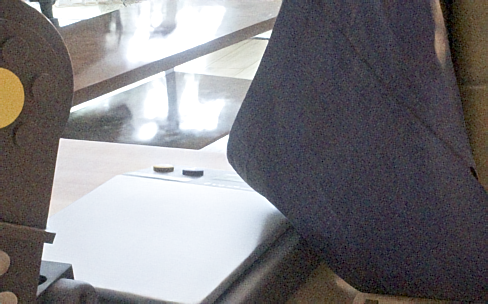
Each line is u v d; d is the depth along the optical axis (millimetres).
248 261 424
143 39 2515
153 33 2582
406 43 376
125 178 535
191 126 2646
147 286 405
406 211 377
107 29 2686
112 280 412
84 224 475
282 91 444
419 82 373
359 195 401
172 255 433
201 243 443
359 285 426
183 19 2747
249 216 470
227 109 2783
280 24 443
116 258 434
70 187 627
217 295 398
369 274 410
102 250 443
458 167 364
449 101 370
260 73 458
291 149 439
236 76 3777
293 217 443
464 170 364
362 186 399
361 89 396
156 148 693
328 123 417
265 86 455
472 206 357
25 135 299
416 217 373
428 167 369
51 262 364
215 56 4141
